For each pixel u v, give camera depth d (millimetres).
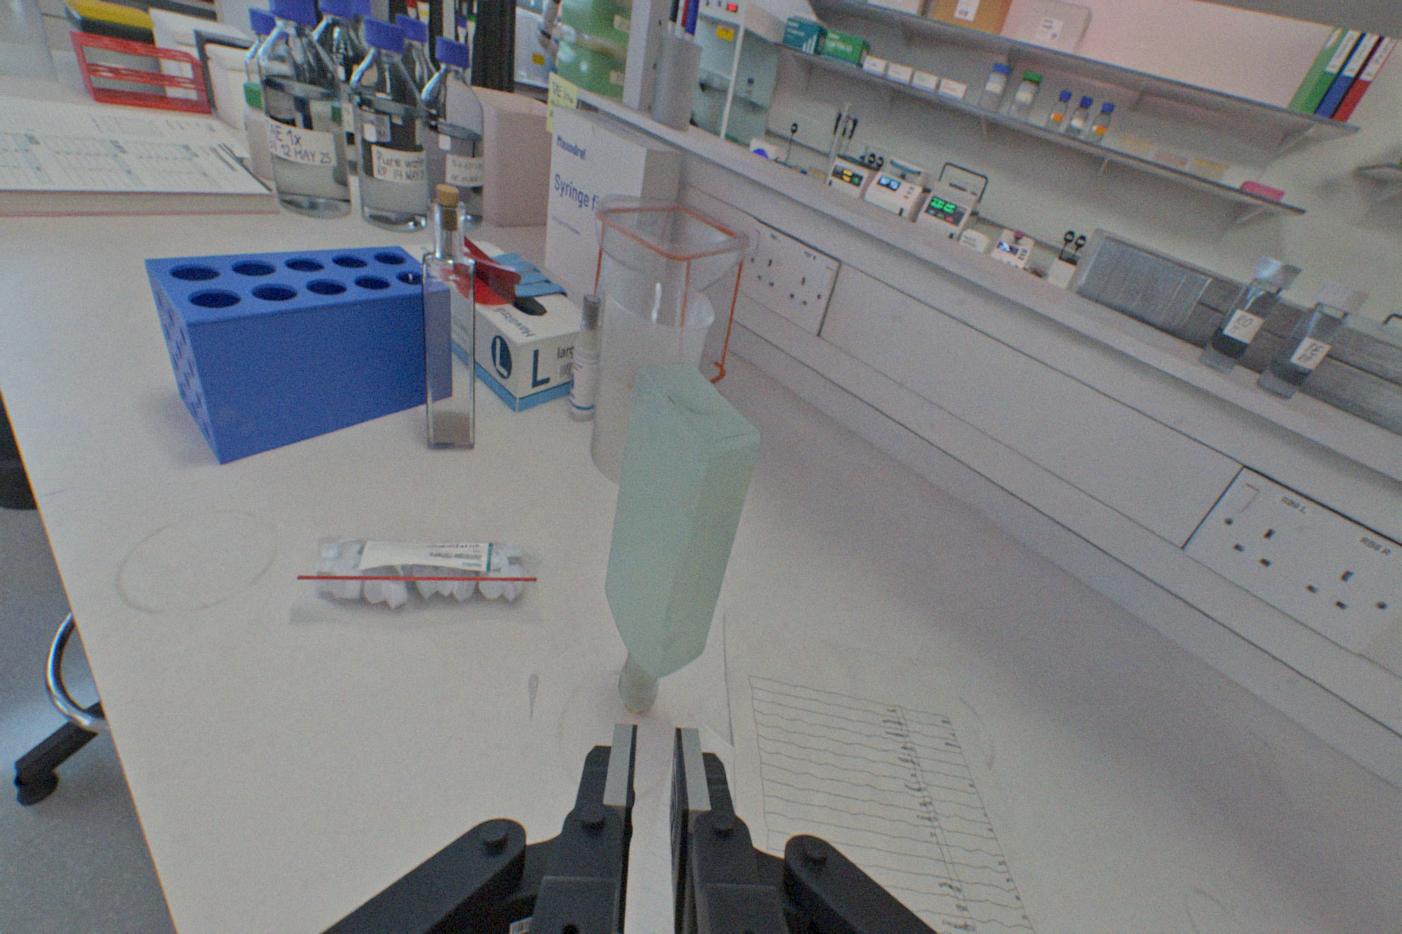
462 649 346
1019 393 618
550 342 559
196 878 232
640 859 284
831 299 731
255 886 235
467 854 90
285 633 322
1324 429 455
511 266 654
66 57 1257
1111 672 514
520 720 322
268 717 286
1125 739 452
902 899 305
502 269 548
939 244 651
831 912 88
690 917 100
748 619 434
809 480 624
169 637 302
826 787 343
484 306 567
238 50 1002
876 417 732
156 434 407
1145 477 564
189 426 422
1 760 980
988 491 665
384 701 308
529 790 294
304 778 270
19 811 936
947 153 3155
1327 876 403
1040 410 609
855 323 719
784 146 3759
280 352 405
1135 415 557
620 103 877
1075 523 614
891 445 728
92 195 616
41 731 1027
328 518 393
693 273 865
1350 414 544
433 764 291
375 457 454
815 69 3504
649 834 295
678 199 849
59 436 381
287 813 257
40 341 446
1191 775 442
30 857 898
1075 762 418
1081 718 456
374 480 434
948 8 2726
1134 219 2715
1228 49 2385
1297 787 466
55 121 785
